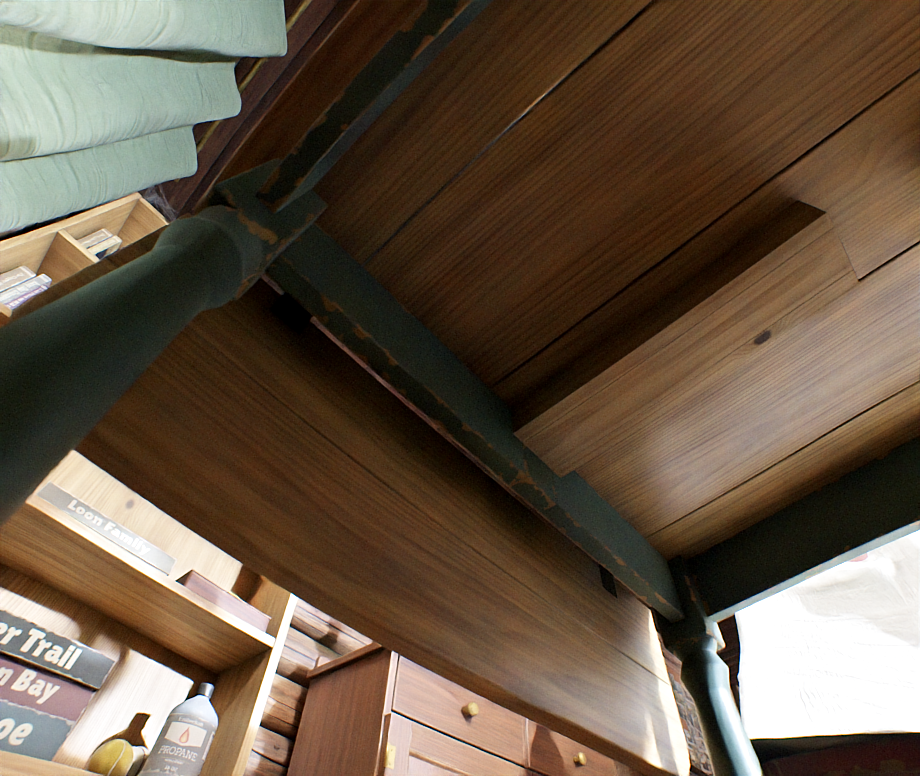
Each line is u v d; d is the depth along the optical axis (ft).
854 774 1.593
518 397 1.925
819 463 2.056
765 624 3.131
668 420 1.956
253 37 3.876
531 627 1.691
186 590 3.091
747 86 1.298
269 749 3.669
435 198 1.535
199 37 3.127
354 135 1.307
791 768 1.691
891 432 1.947
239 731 2.878
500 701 1.434
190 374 1.197
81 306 0.679
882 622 2.765
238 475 1.142
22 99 2.459
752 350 1.586
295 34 5.318
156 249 0.929
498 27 1.259
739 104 1.325
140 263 0.841
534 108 1.375
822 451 2.018
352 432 1.584
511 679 1.442
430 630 1.320
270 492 1.189
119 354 0.697
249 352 1.419
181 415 1.107
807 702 2.486
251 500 1.130
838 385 1.831
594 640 1.973
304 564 1.139
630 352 1.616
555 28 1.253
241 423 1.243
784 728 2.371
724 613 2.122
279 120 1.411
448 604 1.442
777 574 2.030
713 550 2.346
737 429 1.968
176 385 1.143
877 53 1.238
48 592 3.104
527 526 2.121
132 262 0.854
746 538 2.254
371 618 1.198
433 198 1.542
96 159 3.741
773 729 2.362
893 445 1.986
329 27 5.275
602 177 1.471
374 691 3.447
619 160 1.440
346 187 1.521
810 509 2.104
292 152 1.149
